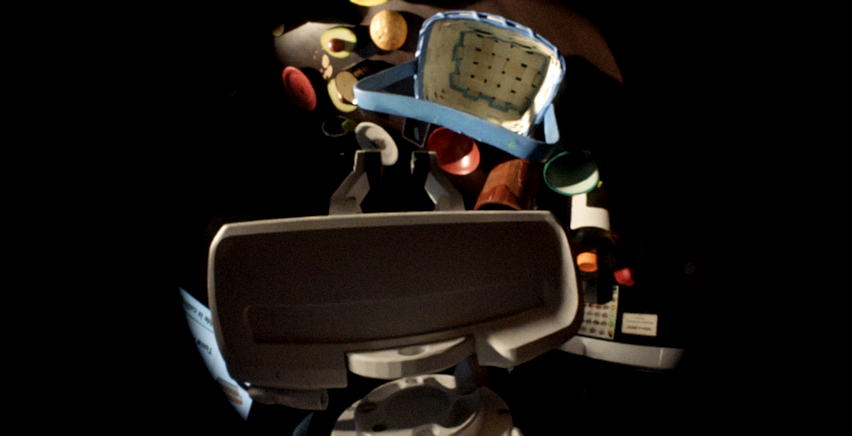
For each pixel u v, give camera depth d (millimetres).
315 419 107
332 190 961
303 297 62
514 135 128
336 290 66
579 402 2012
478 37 207
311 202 892
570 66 193
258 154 723
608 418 1546
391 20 197
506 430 54
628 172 278
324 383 55
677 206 441
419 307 74
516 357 64
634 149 237
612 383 1844
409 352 64
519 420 1833
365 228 76
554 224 101
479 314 79
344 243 72
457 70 265
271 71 533
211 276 52
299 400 57
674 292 414
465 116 134
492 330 74
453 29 181
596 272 577
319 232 71
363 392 1092
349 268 70
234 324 50
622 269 463
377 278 72
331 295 65
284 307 61
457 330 73
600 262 554
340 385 56
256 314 57
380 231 77
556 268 93
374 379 1175
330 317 65
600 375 2051
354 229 75
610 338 521
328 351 59
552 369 2448
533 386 2046
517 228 94
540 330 73
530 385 1987
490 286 82
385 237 77
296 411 788
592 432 1560
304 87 381
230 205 724
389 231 78
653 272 515
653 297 474
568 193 284
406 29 220
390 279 73
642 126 364
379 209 1136
